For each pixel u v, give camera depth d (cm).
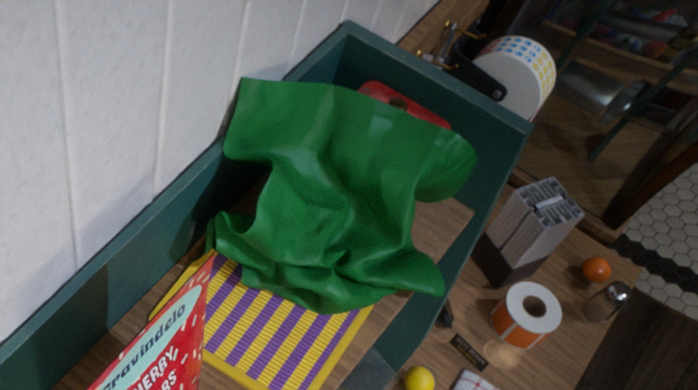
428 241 67.1
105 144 45.4
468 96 60.6
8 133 36.8
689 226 231.8
